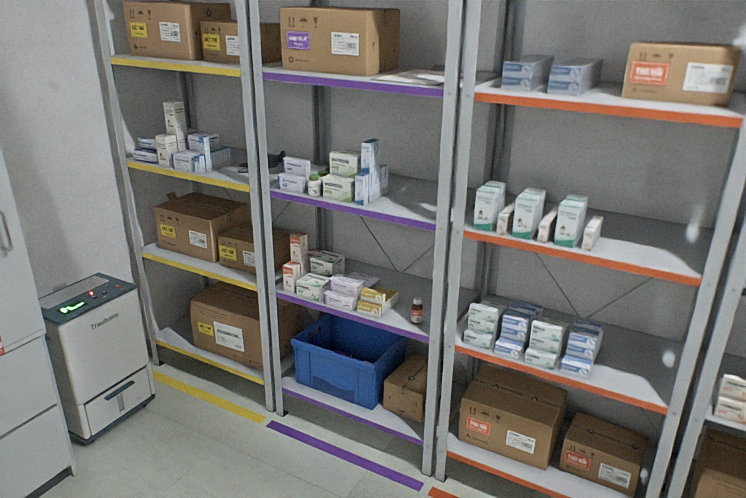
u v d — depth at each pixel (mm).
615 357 2003
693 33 1777
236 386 2859
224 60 2263
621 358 1998
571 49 1955
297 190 2200
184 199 2794
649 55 1569
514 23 2000
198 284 3282
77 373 2320
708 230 1906
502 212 1862
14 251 1906
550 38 1975
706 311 1618
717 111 1479
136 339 2543
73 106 2429
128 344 2511
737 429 1690
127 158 2604
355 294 2275
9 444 2033
